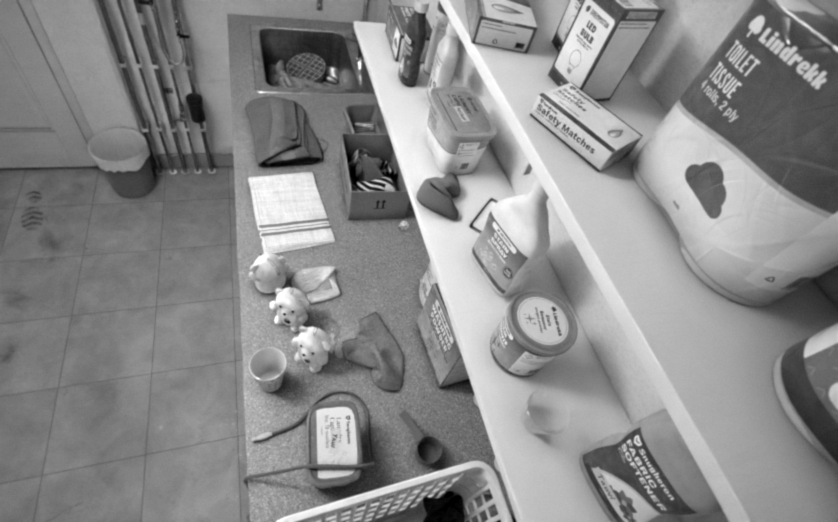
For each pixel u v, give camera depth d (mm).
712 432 330
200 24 2017
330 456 906
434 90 954
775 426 344
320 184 1500
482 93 1096
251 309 1186
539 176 488
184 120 2230
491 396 698
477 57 598
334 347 1170
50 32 1894
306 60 2021
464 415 1132
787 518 303
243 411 1889
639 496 560
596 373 761
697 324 390
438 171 982
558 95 513
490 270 805
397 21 1189
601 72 538
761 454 328
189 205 2454
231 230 2413
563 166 485
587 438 689
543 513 613
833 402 318
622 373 731
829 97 313
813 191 326
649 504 550
